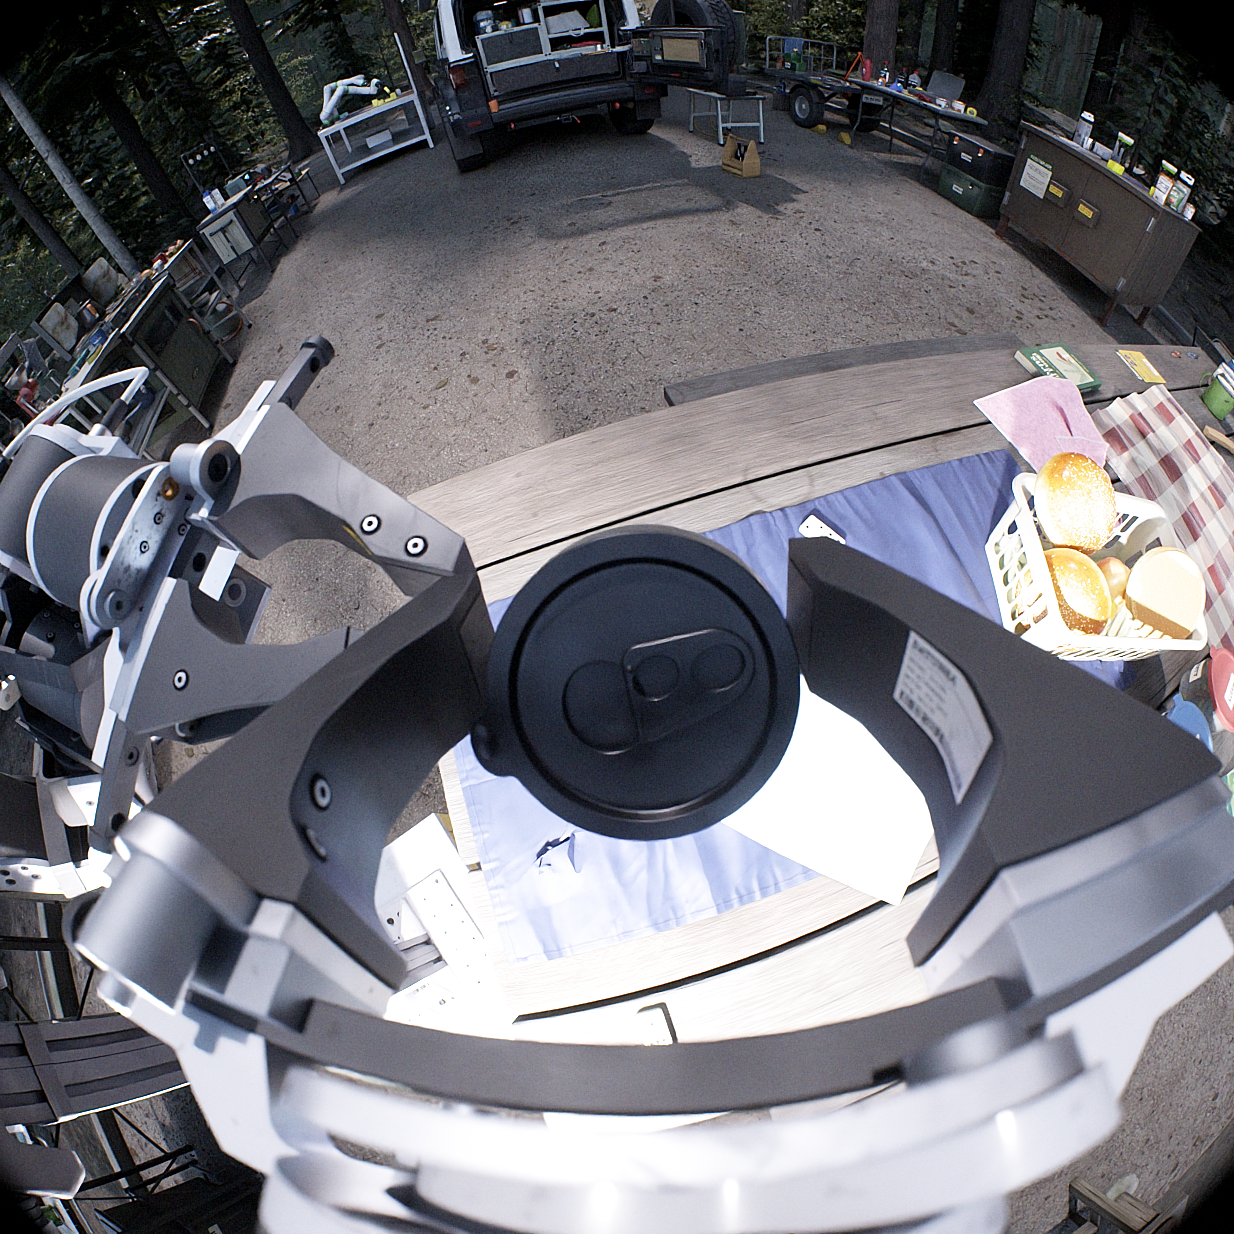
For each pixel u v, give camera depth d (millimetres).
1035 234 1774
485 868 412
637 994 364
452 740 94
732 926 370
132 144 2747
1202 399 529
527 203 2586
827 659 86
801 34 4033
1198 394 535
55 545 85
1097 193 1153
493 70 2131
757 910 372
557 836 417
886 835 377
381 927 58
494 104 2294
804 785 406
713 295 1851
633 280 1958
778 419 570
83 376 1124
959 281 1833
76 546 85
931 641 61
